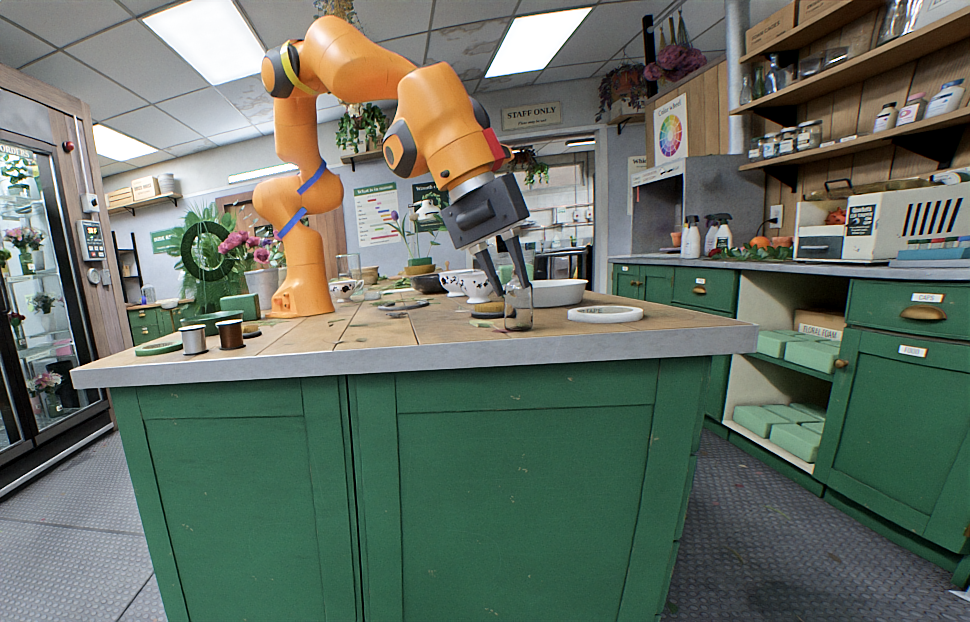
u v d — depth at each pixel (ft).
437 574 2.463
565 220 25.296
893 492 3.156
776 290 5.080
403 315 3.063
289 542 2.707
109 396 10.481
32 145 8.096
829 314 4.473
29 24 7.268
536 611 2.342
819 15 4.227
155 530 3.005
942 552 2.918
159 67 9.920
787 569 3.349
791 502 4.197
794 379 5.275
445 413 2.188
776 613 2.965
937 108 3.369
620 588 2.155
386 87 2.367
